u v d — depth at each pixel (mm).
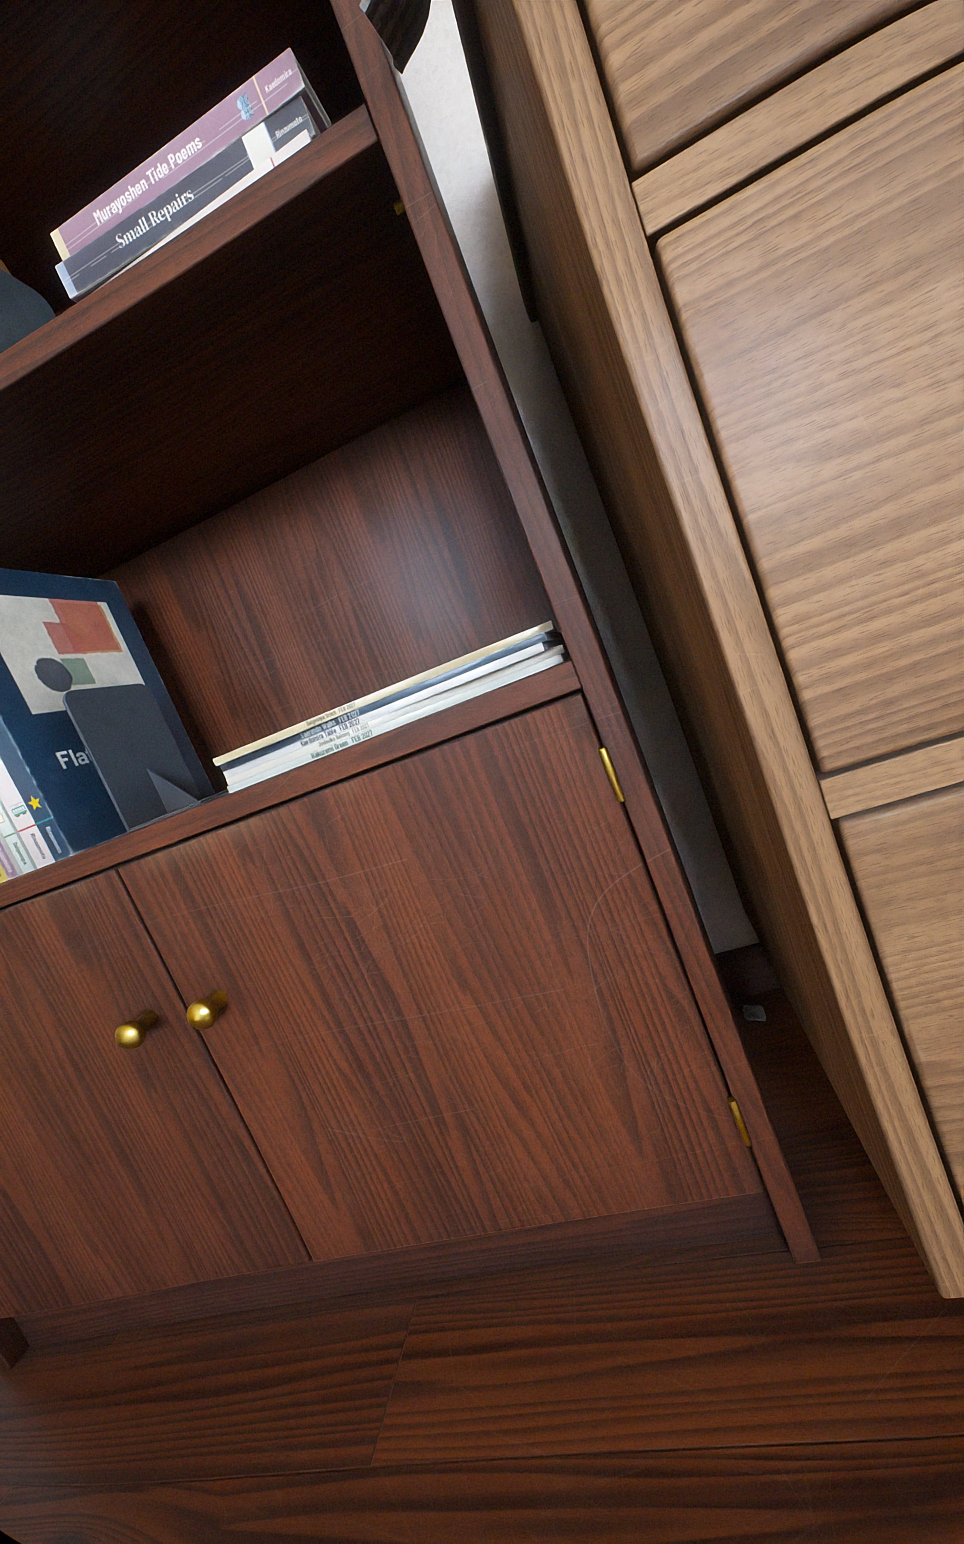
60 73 466
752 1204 435
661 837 369
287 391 505
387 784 395
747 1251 435
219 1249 514
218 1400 484
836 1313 383
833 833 247
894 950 251
